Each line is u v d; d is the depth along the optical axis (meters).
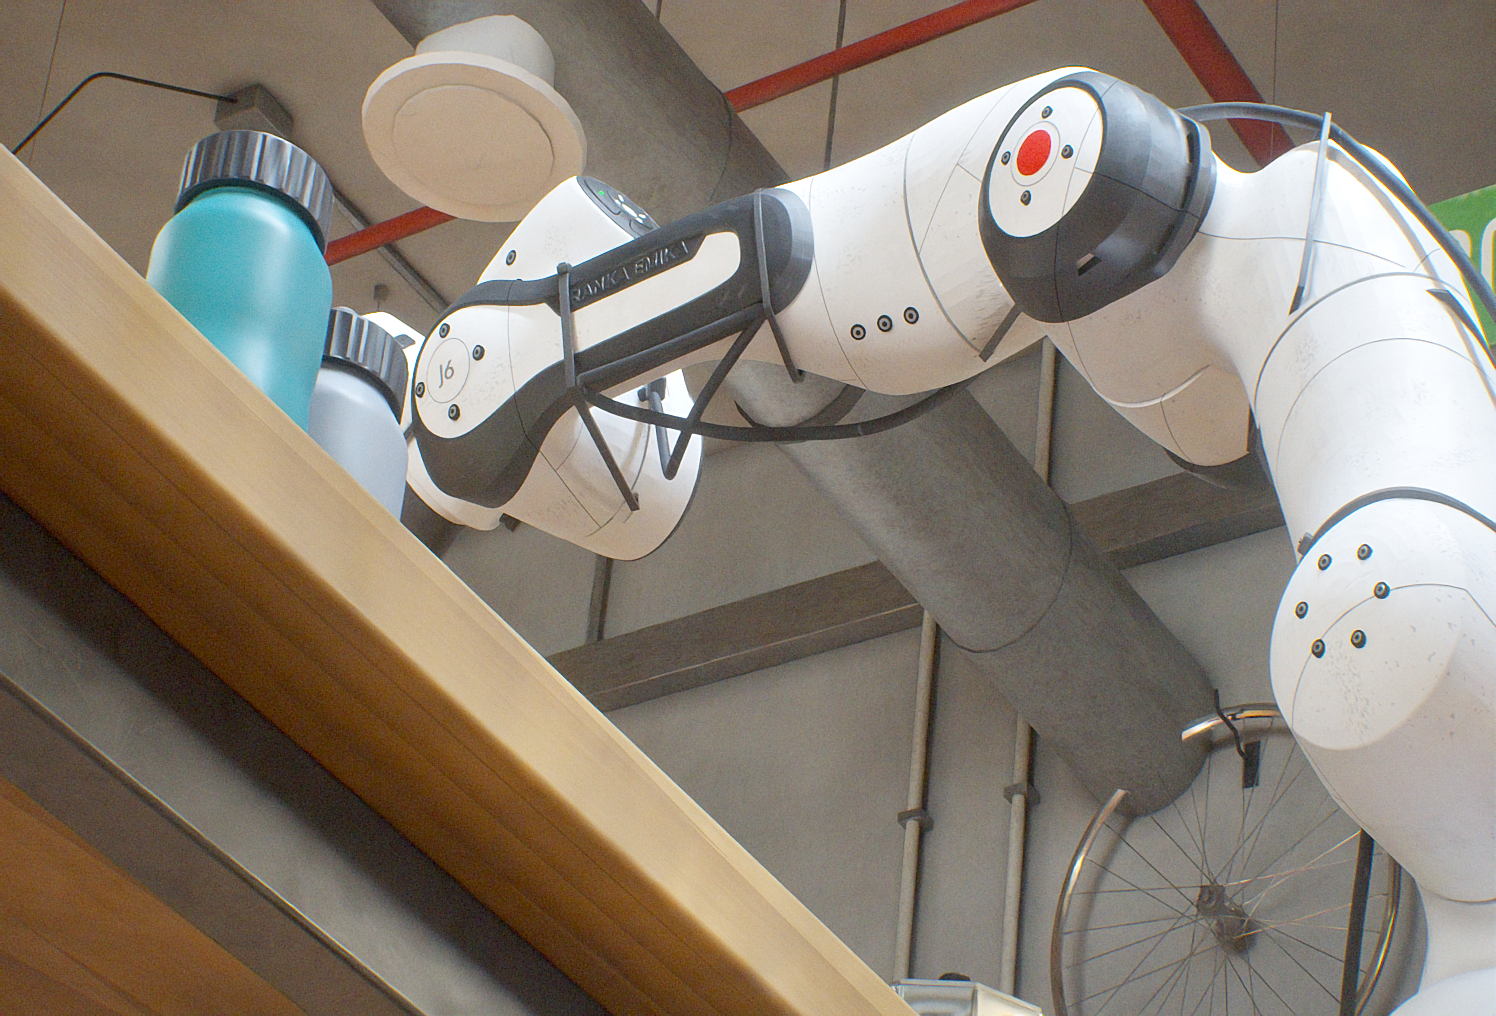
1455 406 1.594
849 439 5.492
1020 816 6.320
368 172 6.647
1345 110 6.179
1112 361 1.757
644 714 7.009
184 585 1.181
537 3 4.887
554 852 1.288
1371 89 6.130
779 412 5.441
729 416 7.093
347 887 1.258
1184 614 6.346
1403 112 6.164
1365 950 5.845
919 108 6.315
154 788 1.184
